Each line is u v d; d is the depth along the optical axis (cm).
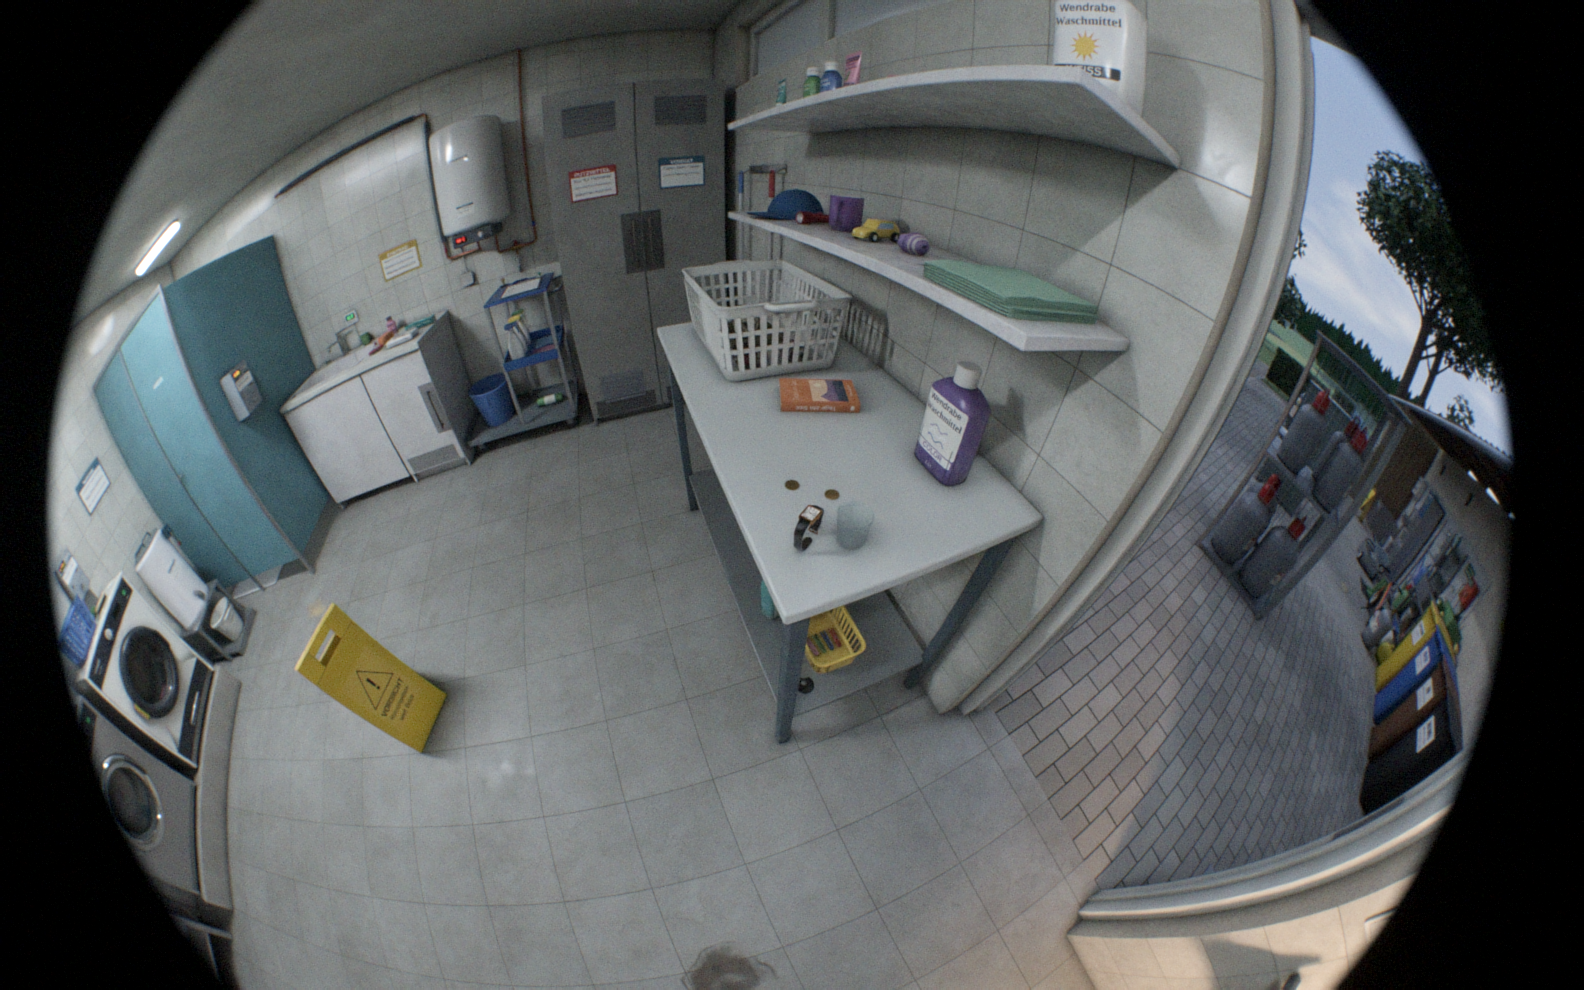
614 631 152.9
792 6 87.6
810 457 86.7
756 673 144.0
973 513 76.3
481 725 118.0
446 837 84.4
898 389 109.8
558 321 241.8
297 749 81.9
